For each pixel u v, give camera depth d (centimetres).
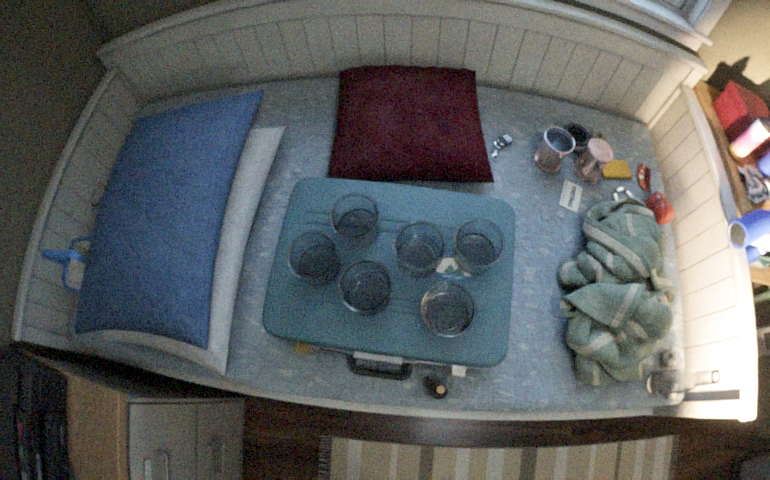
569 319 79.3
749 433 124.1
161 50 76.7
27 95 42.5
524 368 79.1
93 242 58.9
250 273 82.3
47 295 67.5
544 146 84.5
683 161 85.7
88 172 80.1
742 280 61.9
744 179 69.7
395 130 80.2
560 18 70.2
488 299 66.6
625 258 72.7
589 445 124.0
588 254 79.7
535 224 87.5
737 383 60.7
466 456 122.6
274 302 65.2
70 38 50.1
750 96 63.2
